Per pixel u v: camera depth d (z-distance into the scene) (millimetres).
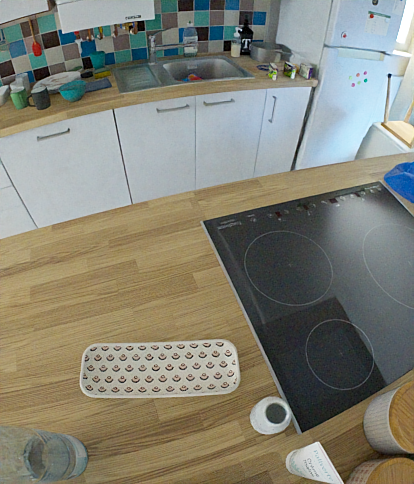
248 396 489
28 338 550
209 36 1628
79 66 1497
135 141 1450
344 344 539
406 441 330
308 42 1422
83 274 651
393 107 2387
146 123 1390
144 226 742
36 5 955
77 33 1253
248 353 540
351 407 462
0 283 632
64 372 511
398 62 2114
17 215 1532
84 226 744
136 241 711
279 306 597
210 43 1669
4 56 1306
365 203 797
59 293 619
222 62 1616
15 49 1304
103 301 609
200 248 698
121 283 638
